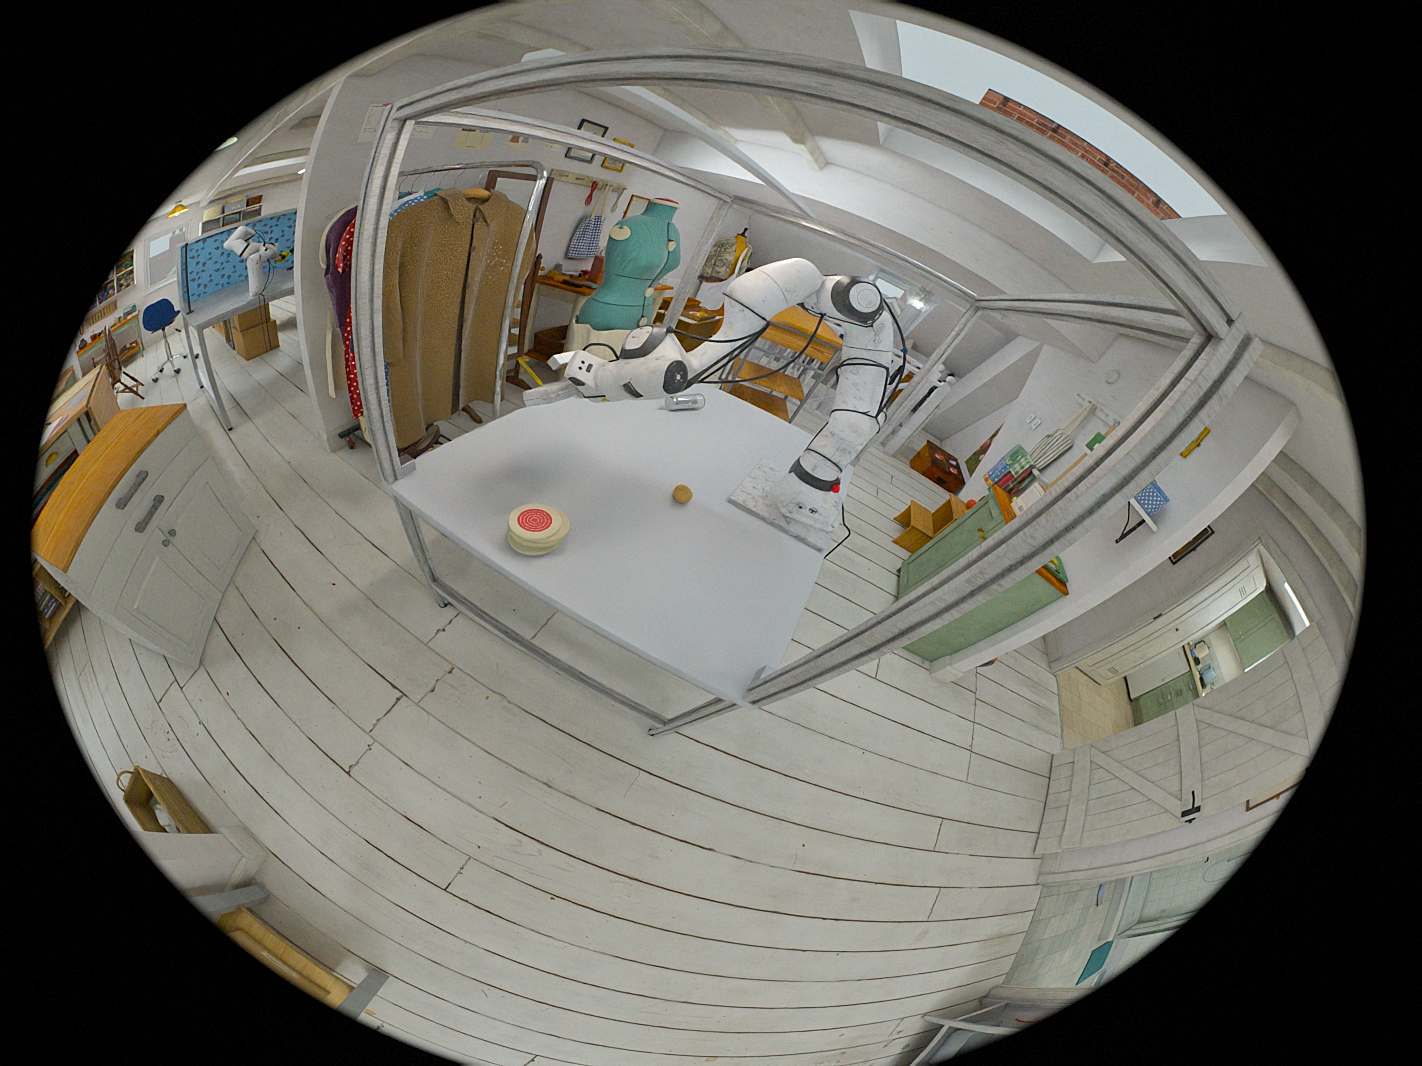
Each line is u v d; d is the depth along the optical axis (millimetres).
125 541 297
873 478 2983
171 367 1129
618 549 802
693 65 81
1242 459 442
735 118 950
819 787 1200
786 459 1277
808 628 1726
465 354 1149
